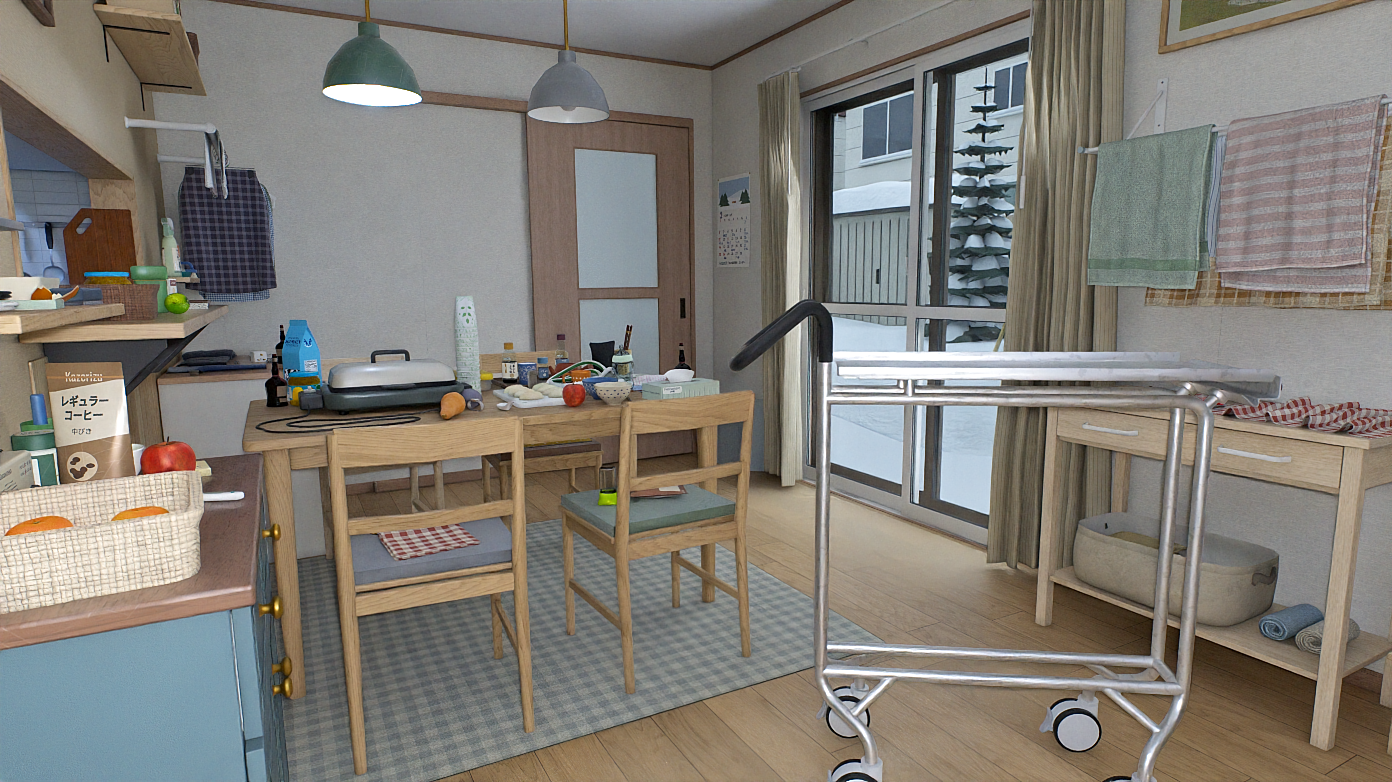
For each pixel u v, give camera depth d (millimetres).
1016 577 2856
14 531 848
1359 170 1700
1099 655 1687
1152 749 1505
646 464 4690
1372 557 2027
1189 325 2387
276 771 1060
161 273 2045
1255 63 2173
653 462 4740
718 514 2228
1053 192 2638
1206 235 2003
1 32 1444
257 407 2411
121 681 771
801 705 2007
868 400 1545
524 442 2274
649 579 2858
